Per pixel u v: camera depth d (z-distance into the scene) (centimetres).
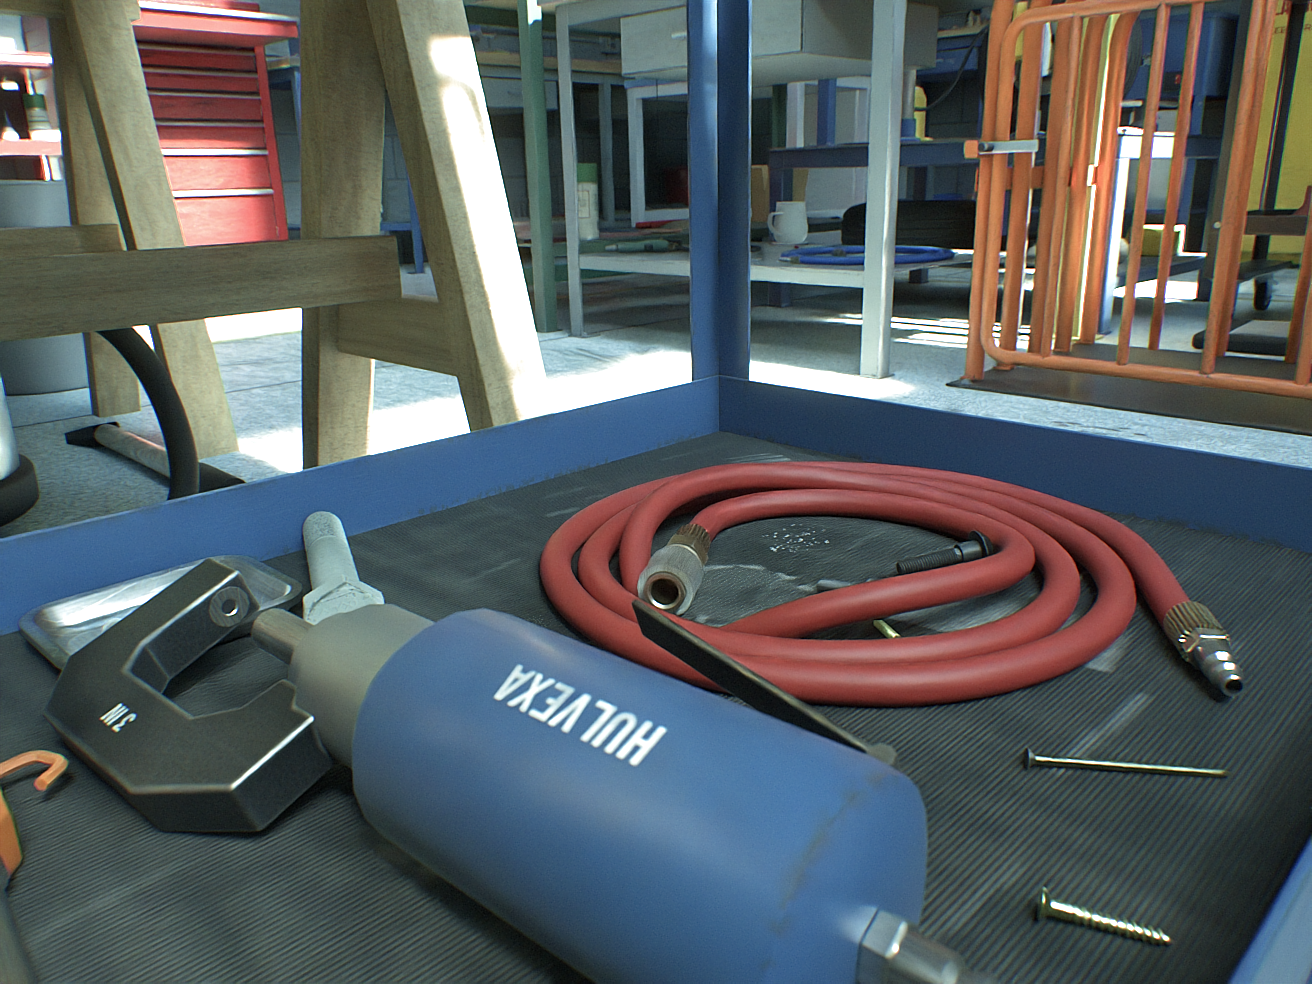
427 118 85.3
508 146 518.1
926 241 271.1
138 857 27.6
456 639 25.5
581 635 40.4
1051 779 30.1
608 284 371.6
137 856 27.6
